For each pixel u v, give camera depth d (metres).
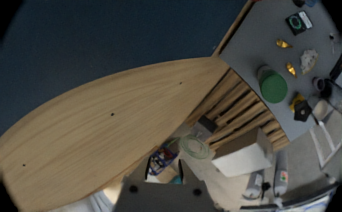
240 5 0.159
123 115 0.256
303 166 0.606
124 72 0.155
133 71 0.168
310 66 0.128
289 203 0.451
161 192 0.057
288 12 0.104
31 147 0.066
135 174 0.089
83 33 0.058
